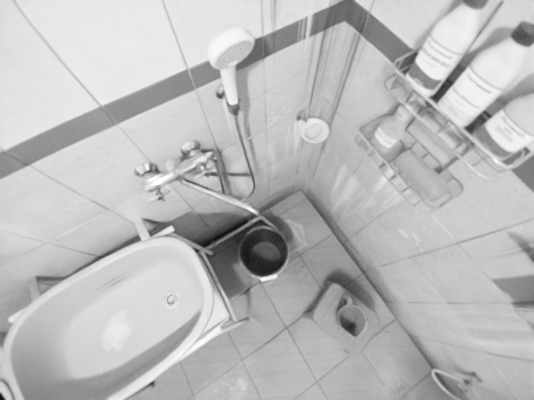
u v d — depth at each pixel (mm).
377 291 1571
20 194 610
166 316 996
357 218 1304
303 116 1013
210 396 1394
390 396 1390
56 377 877
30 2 355
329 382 1416
